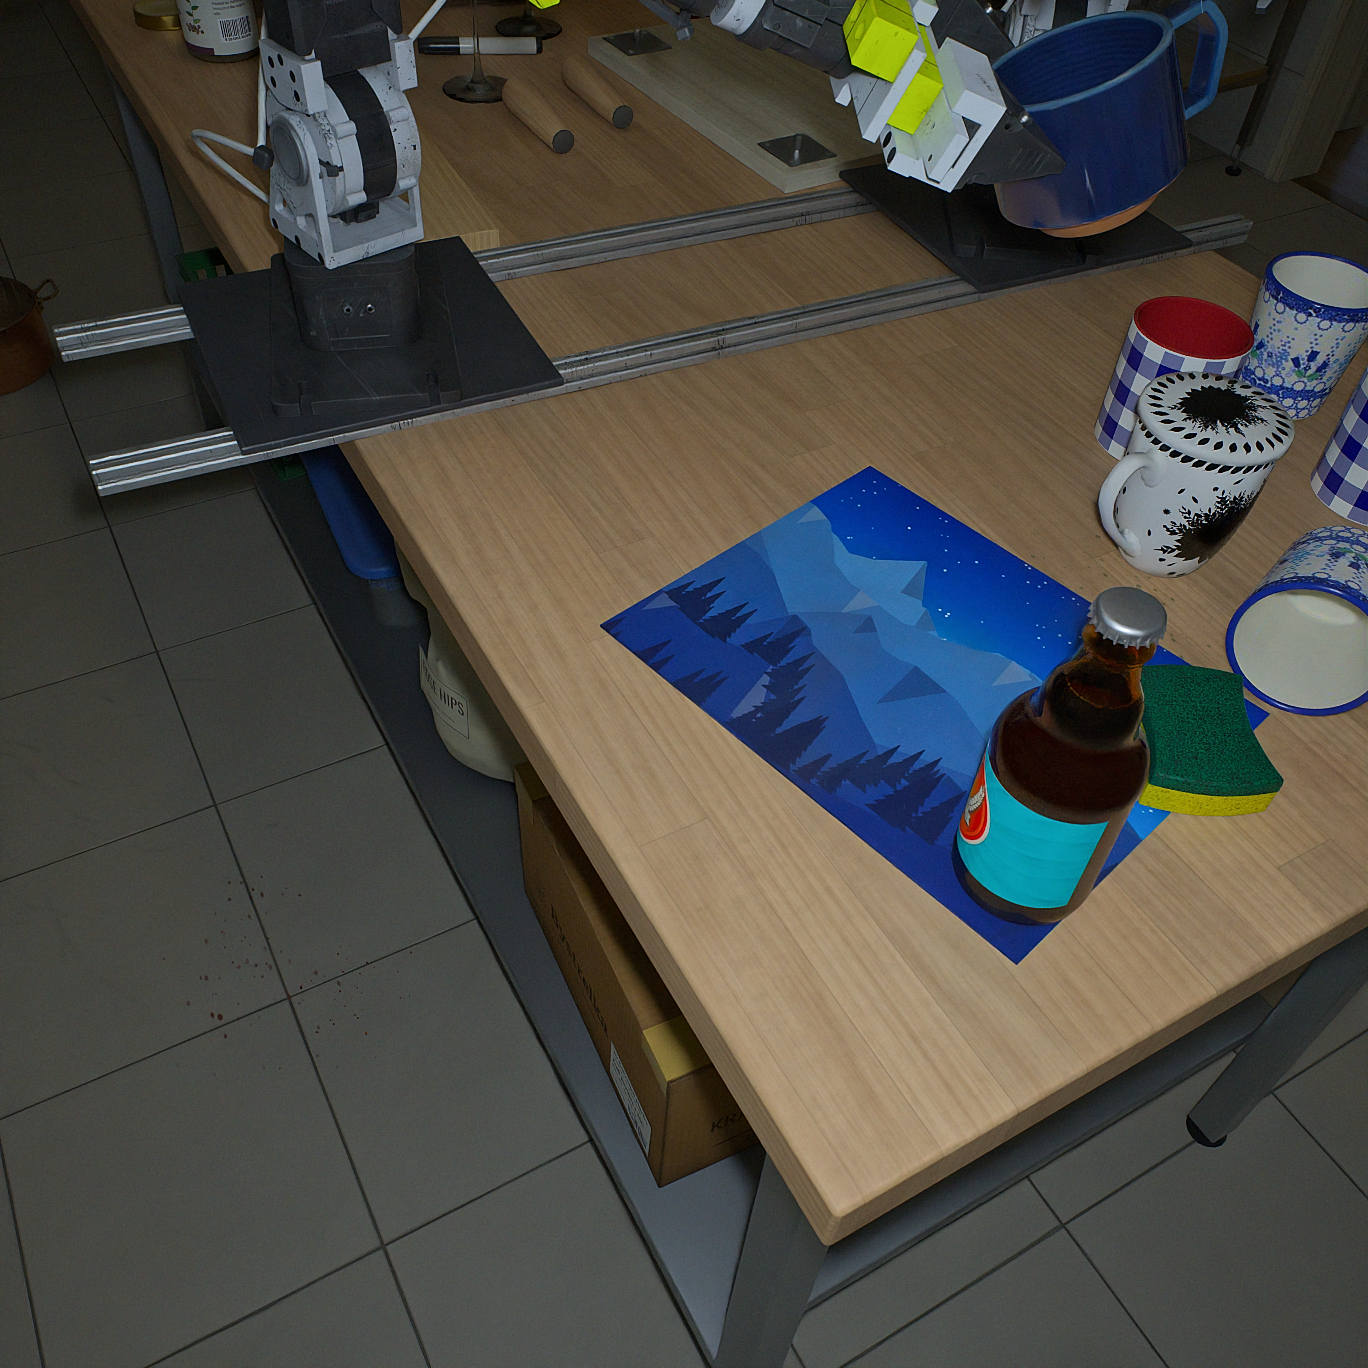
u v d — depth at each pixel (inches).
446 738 56.38
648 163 47.04
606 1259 52.01
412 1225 52.52
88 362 95.10
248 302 36.72
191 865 64.30
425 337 35.21
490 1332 49.84
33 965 59.89
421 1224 52.59
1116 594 19.94
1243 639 29.17
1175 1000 23.44
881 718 27.88
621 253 41.66
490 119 49.00
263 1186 53.32
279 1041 57.91
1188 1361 50.50
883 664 29.07
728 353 37.83
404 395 33.21
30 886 62.91
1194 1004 23.44
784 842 25.48
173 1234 51.76
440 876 64.68
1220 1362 50.55
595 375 36.33
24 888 62.81
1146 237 42.77
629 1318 50.48
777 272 41.81
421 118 48.71
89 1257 50.96
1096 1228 53.99
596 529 32.03
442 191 42.93
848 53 20.93
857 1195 20.58
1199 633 30.55
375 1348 49.22
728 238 43.22
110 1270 50.67
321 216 31.38
